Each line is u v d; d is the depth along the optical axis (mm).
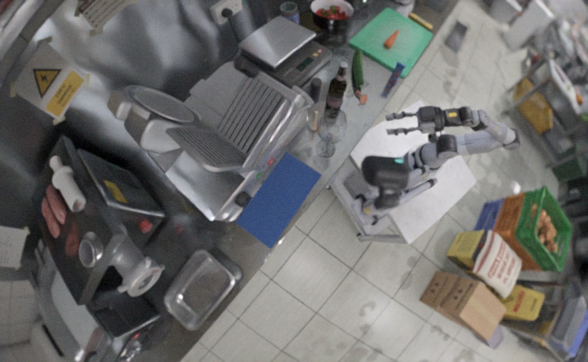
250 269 698
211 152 517
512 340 1276
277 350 1365
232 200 672
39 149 364
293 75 810
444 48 2013
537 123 1518
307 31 803
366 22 954
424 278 1484
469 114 453
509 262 1061
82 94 432
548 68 1048
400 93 1835
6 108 198
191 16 593
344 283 1486
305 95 494
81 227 372
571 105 964
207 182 667
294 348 1371
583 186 1238
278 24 814
